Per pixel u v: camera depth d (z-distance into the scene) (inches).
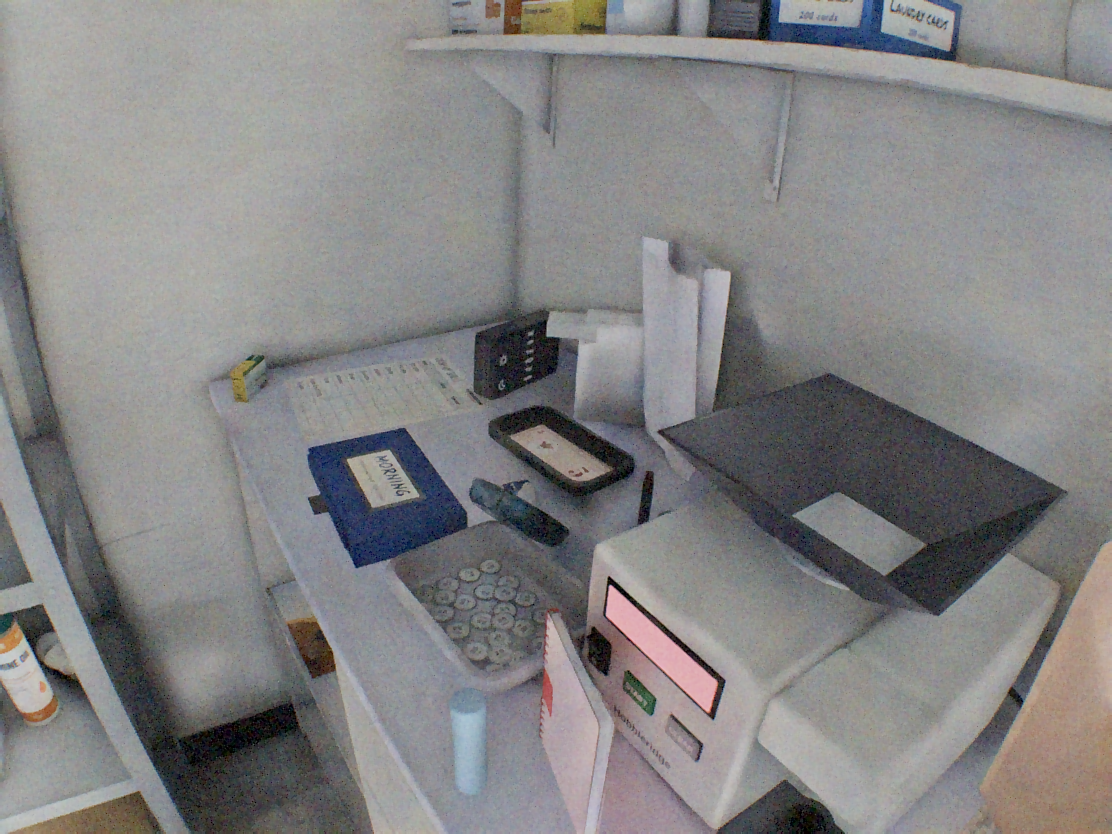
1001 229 23.63
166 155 36.74
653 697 19.28
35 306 35.61
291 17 37.30
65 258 35.66
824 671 15.92
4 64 29.53
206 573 49.11
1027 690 22.80
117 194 36.02
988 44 21.91
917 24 19.90
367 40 40.42
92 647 29.59
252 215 41.15
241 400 40.99
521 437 38.15
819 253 31.12
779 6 20.95
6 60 29.51
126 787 33.82
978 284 25.00
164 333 40.88
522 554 28.55
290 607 49.65
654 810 19.34
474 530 28.87
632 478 35.59
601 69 40.33
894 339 28.87
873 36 18.84
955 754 19.04
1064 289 22.07
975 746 20.78
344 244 45.36
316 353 47.41
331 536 30.39
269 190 41.10
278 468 34.97
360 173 43.94
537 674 23.81
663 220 39.26
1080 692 15.82
